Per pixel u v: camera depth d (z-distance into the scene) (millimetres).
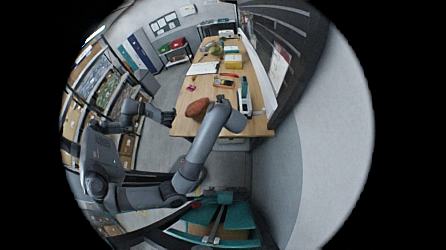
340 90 81
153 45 1911
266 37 335
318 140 187
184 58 2424
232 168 1335
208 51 1014
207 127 290
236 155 1394
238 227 329
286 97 293
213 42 1033
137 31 1095
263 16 256
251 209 512
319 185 143
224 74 765
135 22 847
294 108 327
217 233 401
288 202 282
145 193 216
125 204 146
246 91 534
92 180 92
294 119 334
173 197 253
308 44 98
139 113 337
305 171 233
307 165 228
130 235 88
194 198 547
